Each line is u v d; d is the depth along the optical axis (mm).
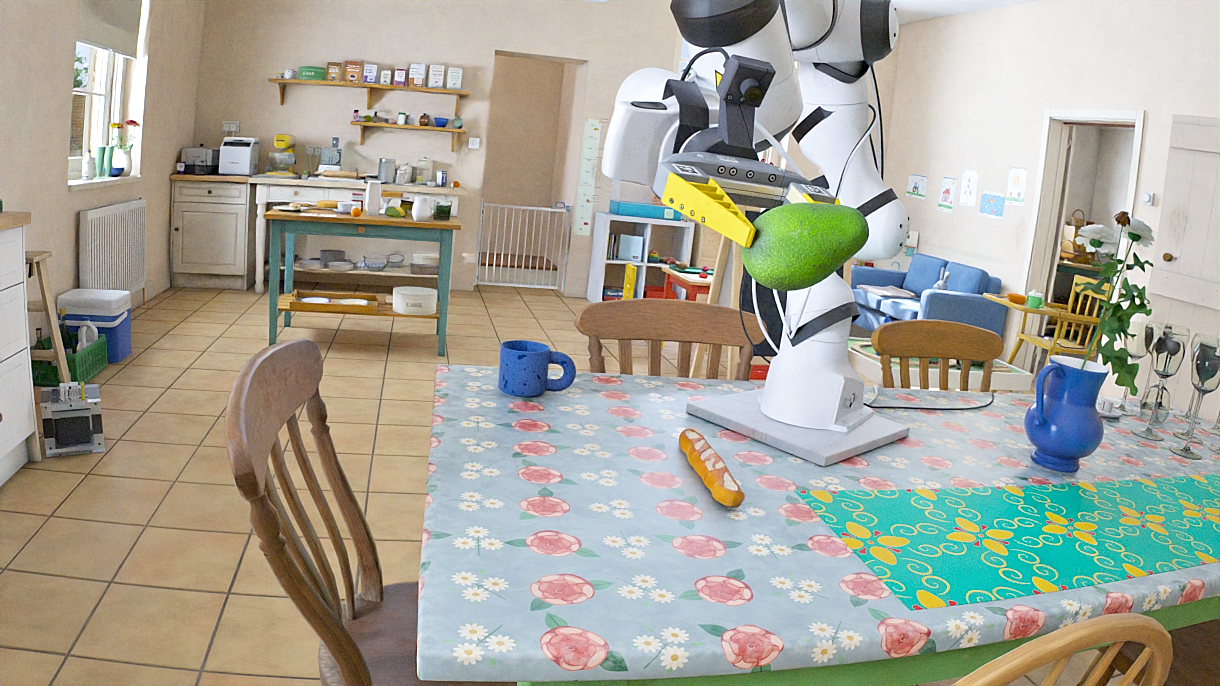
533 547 790
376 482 2660
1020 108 5313
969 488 1066
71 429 2419
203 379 3493
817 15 816
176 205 5343
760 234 498
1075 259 7542
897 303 5662
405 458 2905
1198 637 1173
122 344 3592
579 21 6243
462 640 614
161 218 5174
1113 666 1131
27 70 2840
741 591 742
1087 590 764
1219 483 1149
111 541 1953
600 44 6332
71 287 3656
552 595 702
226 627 1696
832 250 490
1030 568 817
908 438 1283
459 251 6518
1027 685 1747
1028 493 1060
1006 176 5508
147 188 4793
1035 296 3520
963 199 6039
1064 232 7850
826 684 731
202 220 5422
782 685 720
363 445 2976
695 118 619
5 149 2754
